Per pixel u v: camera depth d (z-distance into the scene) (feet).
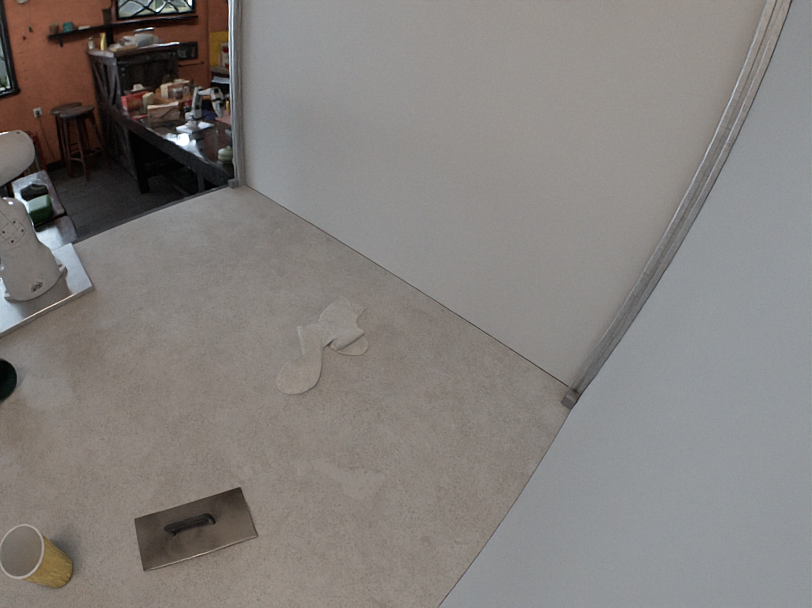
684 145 1.530
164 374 2.238
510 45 1.845
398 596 1.544
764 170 0.674
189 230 3.462
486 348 2.847
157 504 1.649
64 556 1.262
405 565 1.660
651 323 1.352
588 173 1.934
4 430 1.666
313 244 3.537
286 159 3.604
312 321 2.796
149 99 7.516
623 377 1.287
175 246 3.243
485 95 2.096
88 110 8.642
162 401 2.094
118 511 1.566
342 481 1.946
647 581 0.307
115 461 1.753
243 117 3.762
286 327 2.713
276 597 1.456
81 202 8.724
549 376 2.721
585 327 2.379
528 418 2.418
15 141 1.900
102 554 1.389
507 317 2.771
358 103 2.727
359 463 2.040
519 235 2.409
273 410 2.200
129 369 2.208
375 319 2.908
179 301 2.737
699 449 0.394
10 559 1.052
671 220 1.732
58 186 9.327
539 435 2.327
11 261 2.181
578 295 2.316
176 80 8.410
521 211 2.321
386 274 3.345
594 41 1.562
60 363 2.114
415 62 2.266
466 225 2.643
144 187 9.262
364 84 2.605
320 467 1.985
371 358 2.619
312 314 2.850
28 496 1.457
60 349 2.194
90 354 2.224
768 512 0.204
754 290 0.475
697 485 0.344
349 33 2.452
